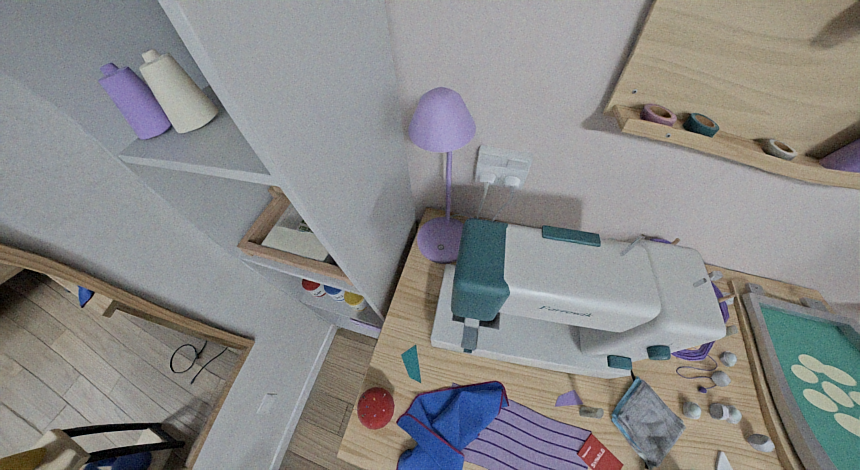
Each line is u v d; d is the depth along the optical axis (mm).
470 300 316
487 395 454
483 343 447
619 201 537
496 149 516
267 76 191
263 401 802
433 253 635
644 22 265
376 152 430
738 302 512
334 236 354
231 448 675
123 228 364
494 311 335
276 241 570
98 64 264
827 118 253
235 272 634
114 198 341
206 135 313
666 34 261
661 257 293
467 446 419
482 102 448
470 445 420
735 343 471
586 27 305
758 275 563
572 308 282
